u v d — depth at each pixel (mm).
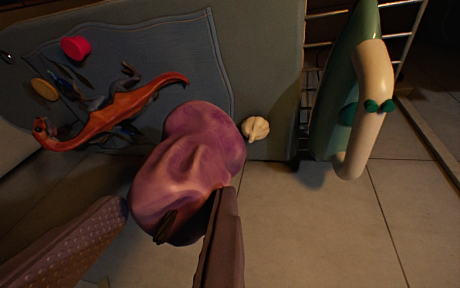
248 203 443
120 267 389
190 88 392
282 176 481
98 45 367
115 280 373
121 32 339
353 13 258
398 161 453
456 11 828
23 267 74
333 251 343
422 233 339
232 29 302
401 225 354
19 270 73
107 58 383
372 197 402
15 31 388
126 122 497
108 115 324
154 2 298
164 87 404
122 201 130
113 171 610
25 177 671
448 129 495
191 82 382
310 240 363
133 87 421
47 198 574
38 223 511
